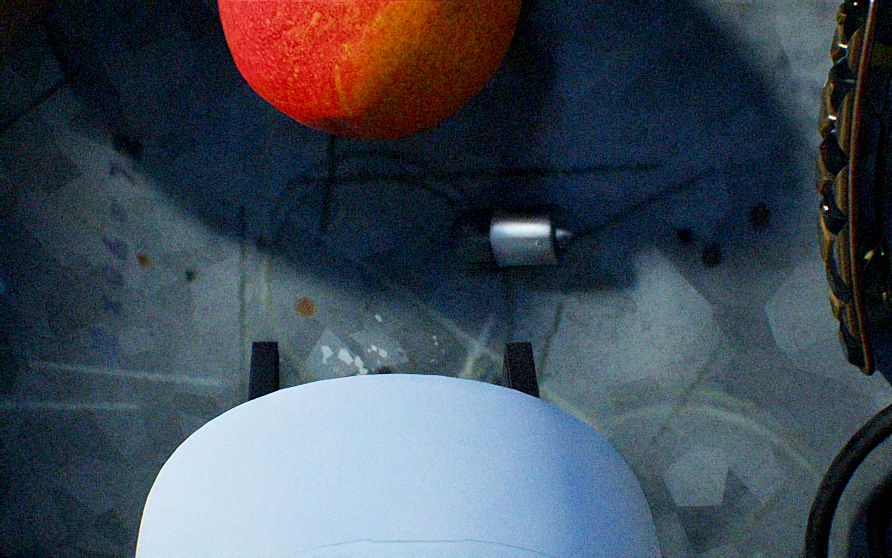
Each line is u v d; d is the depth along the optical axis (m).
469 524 0.205
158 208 0.478
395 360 0.467
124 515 0.519
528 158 0.434
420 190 0.448
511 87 0.430
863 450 0.411
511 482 0.214
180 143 0.469
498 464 0.217
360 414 0.223
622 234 0.432
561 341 0.448
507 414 0.227
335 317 0.469
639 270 0.434
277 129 0.457
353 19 0.360
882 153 0.393
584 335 0.445
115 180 0.480
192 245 0.478
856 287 0.395
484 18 0.366
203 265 0.479
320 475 0.213
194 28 0.456
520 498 0.212
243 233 0.471
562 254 0.428
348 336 0.470
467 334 0.457
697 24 0.407
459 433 0.220
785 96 0.405
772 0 0.399
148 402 0.501
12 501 0.534
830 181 0.398
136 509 0.516
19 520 0.536
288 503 0.210
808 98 0.404
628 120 0.422
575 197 0.433
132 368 0.499
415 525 0.204
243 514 0.211
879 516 0.428
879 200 0.398
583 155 0.429
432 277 0.455
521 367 0.259
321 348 0.474
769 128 0.409
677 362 0.438
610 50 0.417
